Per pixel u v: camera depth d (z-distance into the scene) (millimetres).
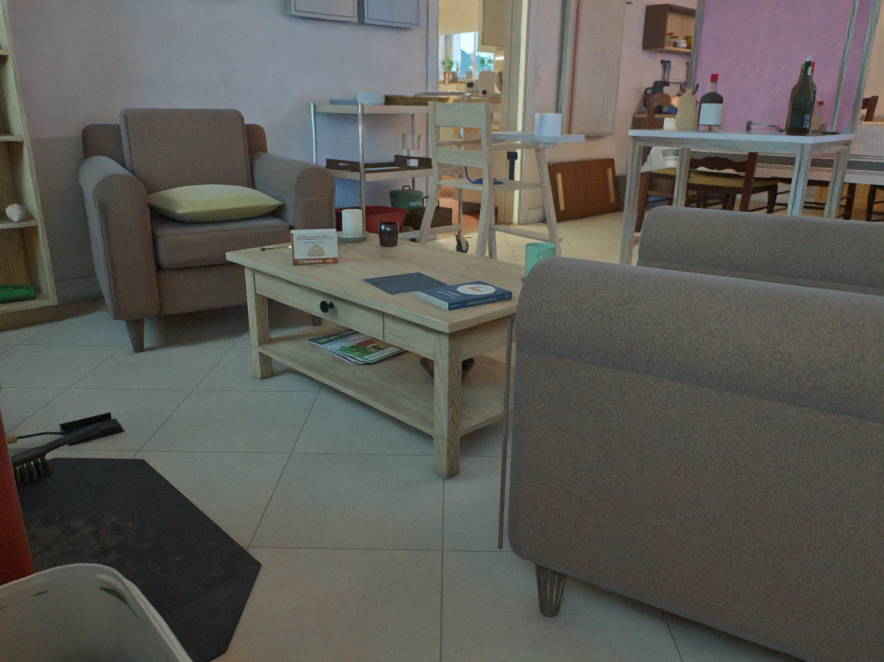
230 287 2563
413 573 1339
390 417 2002
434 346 1597
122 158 2917
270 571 1340
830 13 3197
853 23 2938
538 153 2833
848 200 4799
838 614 898
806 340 831
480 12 7988
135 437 1867
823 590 899
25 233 2856
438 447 1666
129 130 2755
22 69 2768
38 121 2849
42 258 2750
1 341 2593
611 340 949
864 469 835
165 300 2462
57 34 2824
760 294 884
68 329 2736
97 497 1576
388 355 2121
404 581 1316
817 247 1399
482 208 2733
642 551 1022
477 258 2109
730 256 1480
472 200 5611
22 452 1634
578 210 5509
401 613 1234
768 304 870
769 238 1444
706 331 886
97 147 2867
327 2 3562
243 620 1213
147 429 1913
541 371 1028
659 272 969
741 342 865
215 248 2472
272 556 1385
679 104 3504
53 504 1547
